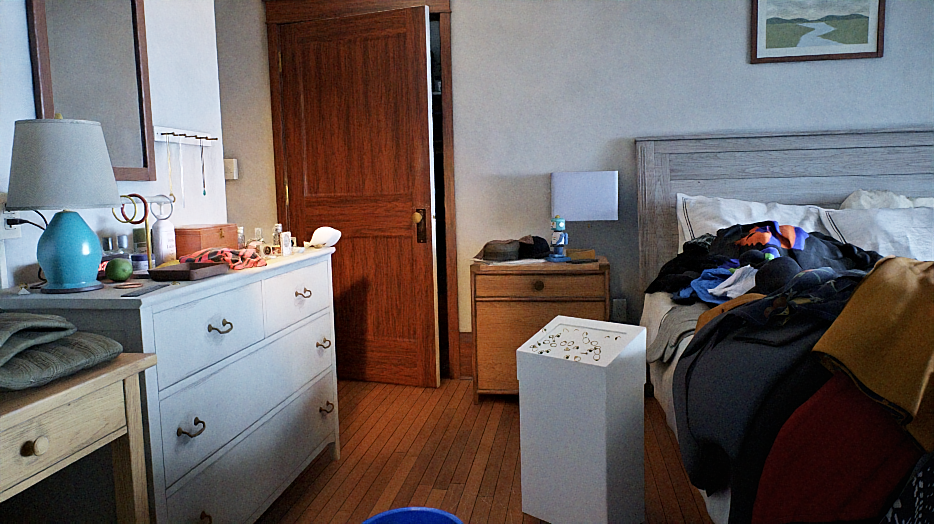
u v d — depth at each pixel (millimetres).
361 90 3710
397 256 3733
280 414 2236
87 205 1561
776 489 1250
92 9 2072
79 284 1619
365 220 3772
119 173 2173
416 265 3678
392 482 2555
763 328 1453
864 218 3035
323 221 3881
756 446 1269
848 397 1250
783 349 1347
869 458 1220
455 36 3715
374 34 3628
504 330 3384
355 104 3734
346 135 3777
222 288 1870
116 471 1383
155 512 1564
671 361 2227
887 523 1222
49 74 1884
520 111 3706
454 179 3790
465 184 3794
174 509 1638
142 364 1364
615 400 2044
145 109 2308
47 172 1526
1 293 1630
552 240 3445
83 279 1626
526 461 2252
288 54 3853
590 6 3593
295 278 2367
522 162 3734
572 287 3311
